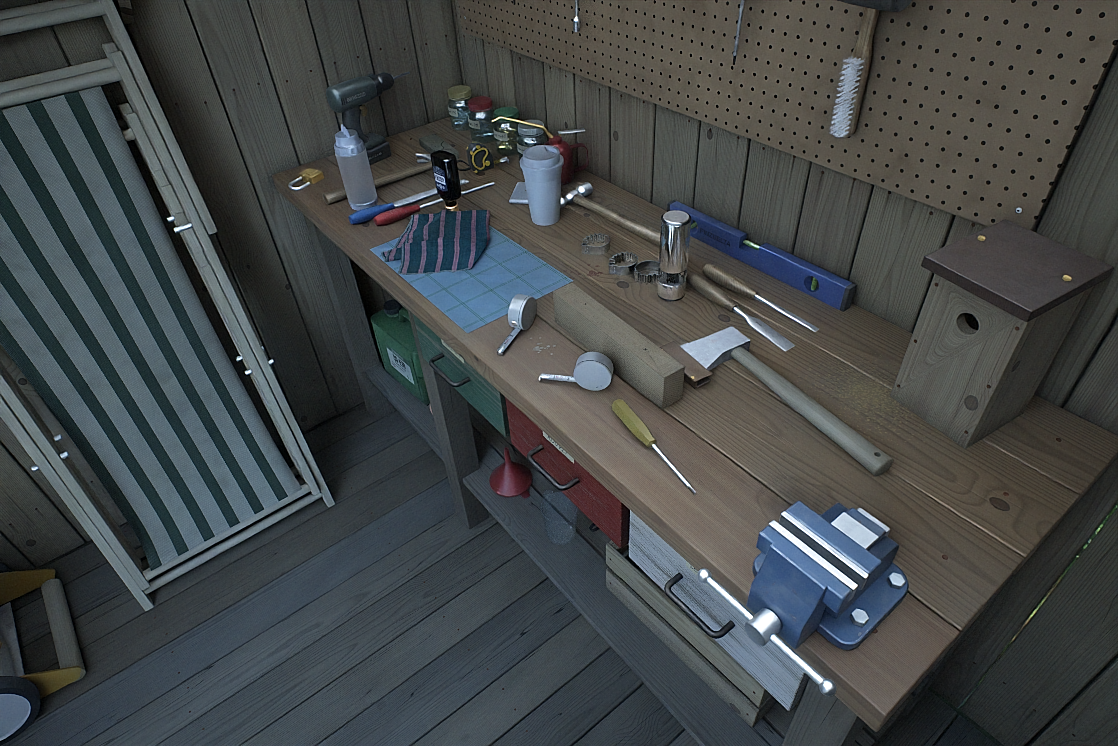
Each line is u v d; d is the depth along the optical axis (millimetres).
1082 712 1304
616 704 1632
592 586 1617
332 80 1820
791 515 795
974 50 932
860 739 1341
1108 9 804
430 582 1899
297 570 1949
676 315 1295
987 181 993
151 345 1735
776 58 1173
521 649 1743
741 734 1359
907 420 1068
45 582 1906
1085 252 955
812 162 1235
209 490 1942
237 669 1742
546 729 1597
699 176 1468
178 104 1628
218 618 1850
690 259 1434
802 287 1324
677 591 1066
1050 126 901
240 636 1808
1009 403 1003
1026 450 1012
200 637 1812
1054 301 844
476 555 1957
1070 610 1226
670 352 1185
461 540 1997
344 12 1755
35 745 1628
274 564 1968
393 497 2127
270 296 2017
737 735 1358
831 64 1100
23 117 1393
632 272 1404
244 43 1650
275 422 1982
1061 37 850
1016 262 903
